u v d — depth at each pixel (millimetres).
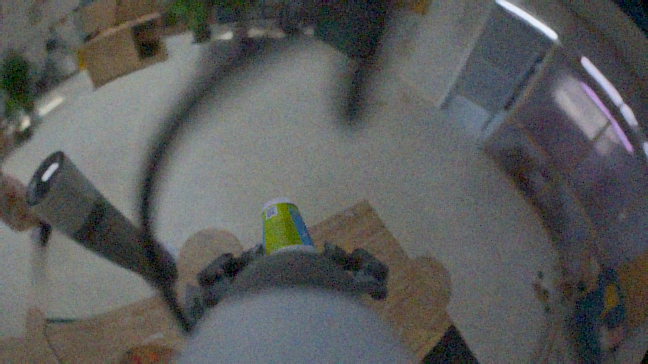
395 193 1698
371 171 1800
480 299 1200
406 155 2021
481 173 2132
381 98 2665
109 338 269
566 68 2211
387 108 2525
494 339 985
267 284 64
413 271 546
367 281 129
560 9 655
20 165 923
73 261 807
